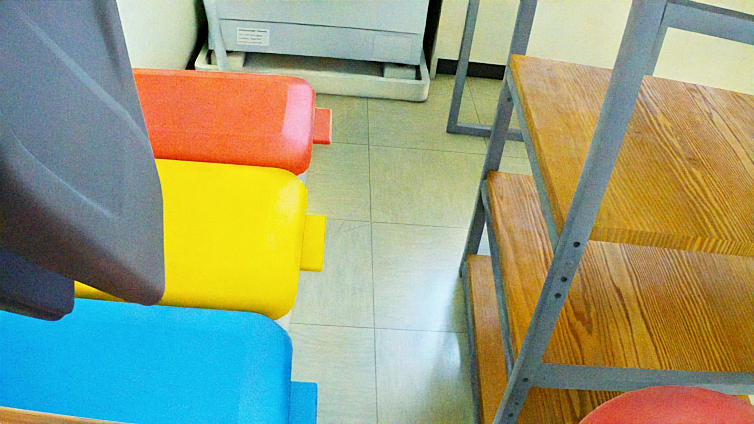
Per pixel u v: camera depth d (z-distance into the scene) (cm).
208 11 119.7
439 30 191.5
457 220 149.5
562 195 75.9
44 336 56.8
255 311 65.3
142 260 5.7
